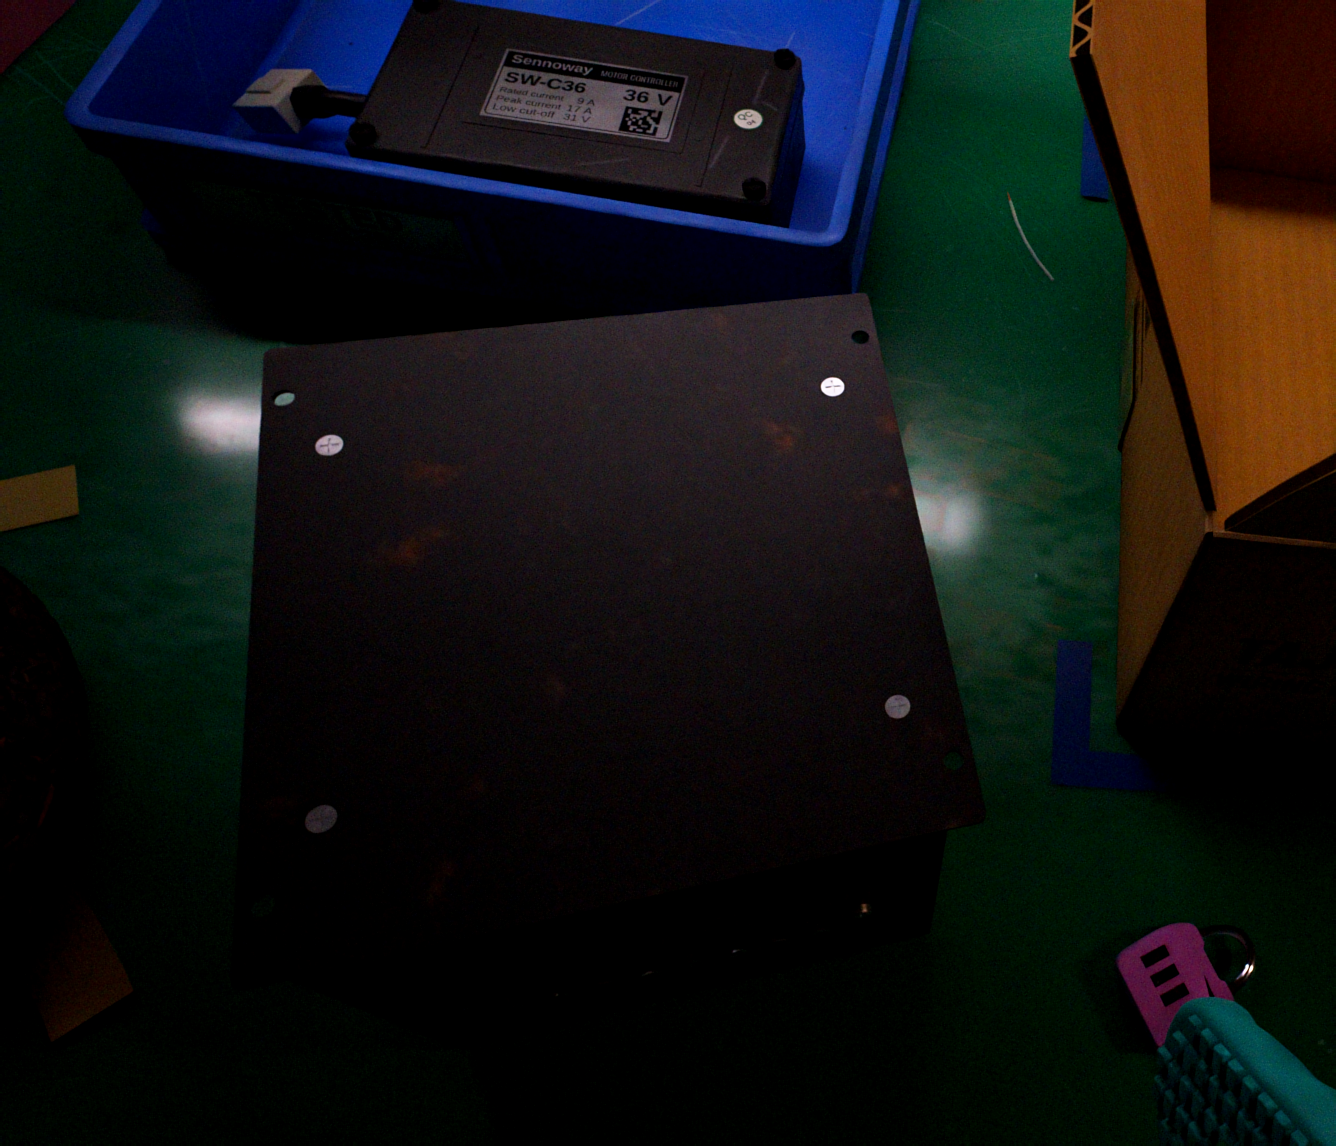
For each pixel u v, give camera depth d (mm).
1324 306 501
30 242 412
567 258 414
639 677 263
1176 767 393
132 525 371
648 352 304
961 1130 331
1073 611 416
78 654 350
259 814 236
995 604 412
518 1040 322
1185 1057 130
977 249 488
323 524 267
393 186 384
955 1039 342
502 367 295
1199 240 297
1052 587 419
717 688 265
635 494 285
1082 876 371
